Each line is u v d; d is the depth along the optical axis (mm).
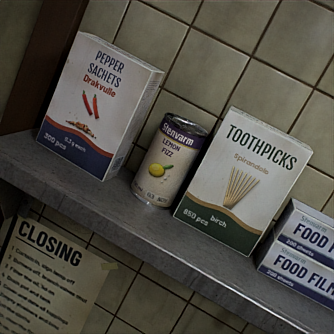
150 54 655
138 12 646
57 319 798
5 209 715
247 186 573
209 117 653
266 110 631
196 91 650
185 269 508
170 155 580
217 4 617
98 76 578
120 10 652
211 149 572
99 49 570
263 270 570
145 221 555
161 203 606
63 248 762
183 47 641
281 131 589
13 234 782
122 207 562
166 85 660
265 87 624
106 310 775
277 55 611
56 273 777
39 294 796
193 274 507
